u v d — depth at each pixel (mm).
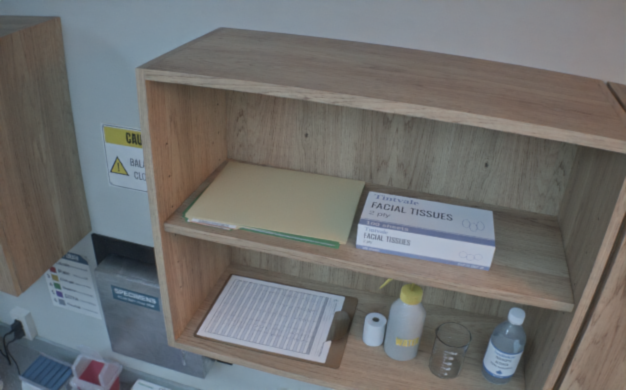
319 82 788
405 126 1067
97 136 1308
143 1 1103
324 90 757
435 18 971
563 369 901
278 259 1313
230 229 961
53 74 1193
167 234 993
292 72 824
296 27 1048
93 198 1411
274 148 1169
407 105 733
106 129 1287
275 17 1049
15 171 1129
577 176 958
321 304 1231
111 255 1477
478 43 971
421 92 776
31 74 1120
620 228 753
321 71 837
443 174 1094
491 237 893
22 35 1064
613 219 728
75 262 1556
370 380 1045
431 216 942
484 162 1058
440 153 1075
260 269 1337
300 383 1541
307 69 843
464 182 1090
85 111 1281
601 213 777
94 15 1148
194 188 1074
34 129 1167
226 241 948
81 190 1389
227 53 905
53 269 1604
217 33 1032
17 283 1192
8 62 1041
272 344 1112
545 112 742
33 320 1778
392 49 990
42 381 1613
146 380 1717
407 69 878
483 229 914
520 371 1076
